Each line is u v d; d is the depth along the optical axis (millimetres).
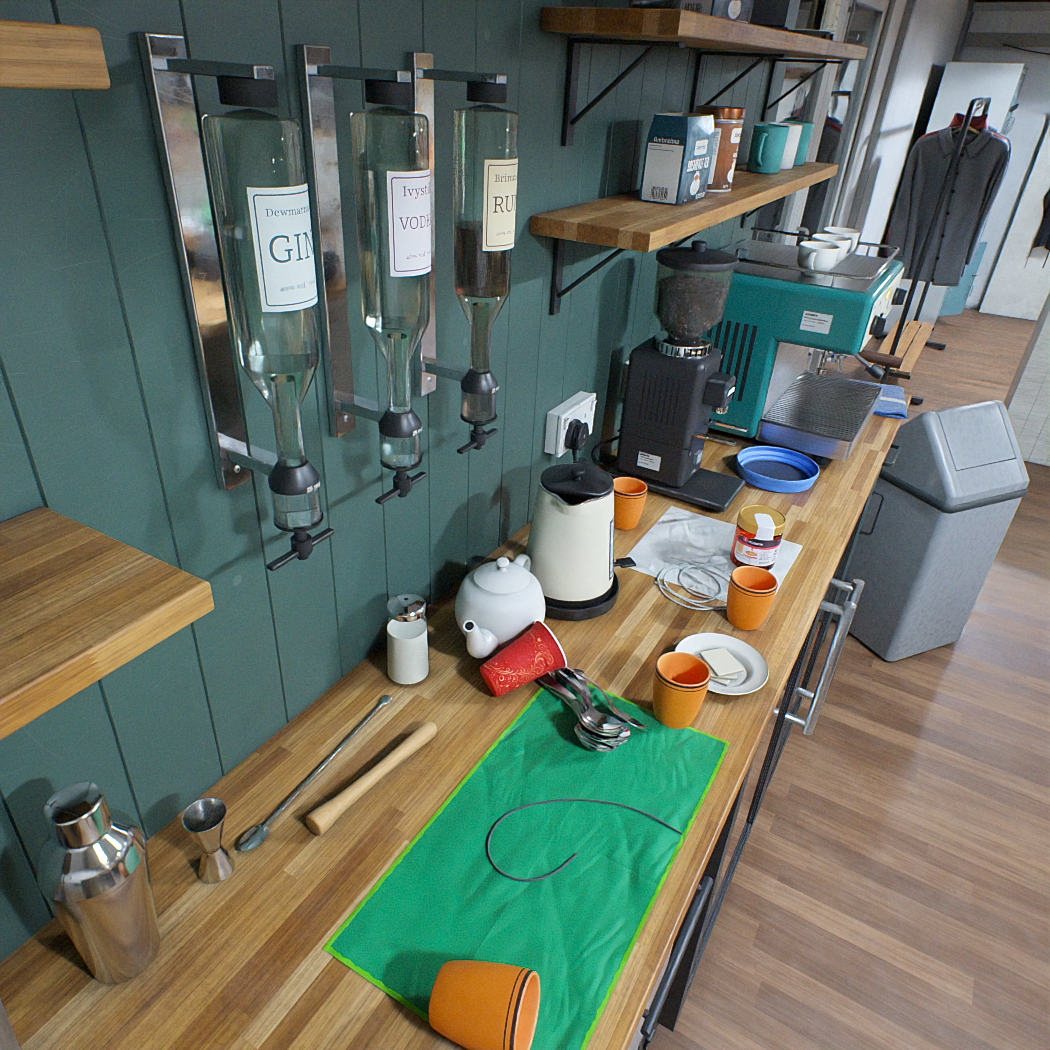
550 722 1074
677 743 1053
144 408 716
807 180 1842
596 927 824
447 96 946
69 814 652
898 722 2422
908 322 5850
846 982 1723
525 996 738
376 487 1060
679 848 912
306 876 859
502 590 1131
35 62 379
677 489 1648
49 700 490
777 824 2069
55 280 613
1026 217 6406
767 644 1248
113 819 695
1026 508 3701
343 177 839
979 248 6044
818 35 1725
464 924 819
